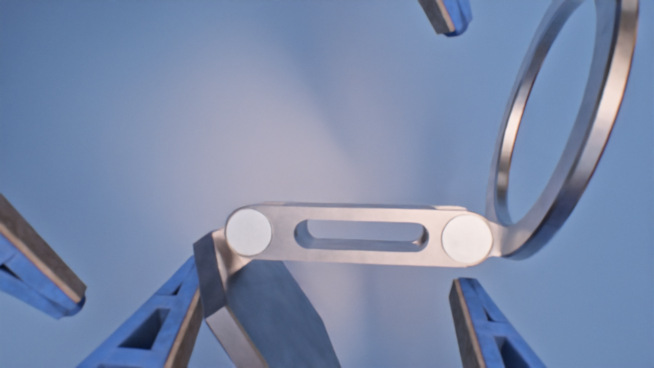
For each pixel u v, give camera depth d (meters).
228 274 0.086
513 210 0.164
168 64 0.160
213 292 0.081
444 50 0.169
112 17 0.161
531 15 0.173
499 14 0.172
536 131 0.168
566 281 0.162
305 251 0.089
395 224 0.160
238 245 0.090
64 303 0.080
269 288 0.100
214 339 0.150
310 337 0.104
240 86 0.161
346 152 0.161
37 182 0.152
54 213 0.151
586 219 0.165
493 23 0.172
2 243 0.075
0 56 0.156
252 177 0.158
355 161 0.161
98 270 0.150
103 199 0.153
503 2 0.173
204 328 0.151
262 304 0.091
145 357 0.077
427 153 0.164
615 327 0.162
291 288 0.113
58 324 0.147
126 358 0.076
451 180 0.163
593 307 0.162
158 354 0.077
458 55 0.169
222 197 0.156
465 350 0.089
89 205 0.152
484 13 0.172
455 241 0.086
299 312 0.108
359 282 0.156
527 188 0.165
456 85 0.168
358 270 0.157
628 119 0.171
